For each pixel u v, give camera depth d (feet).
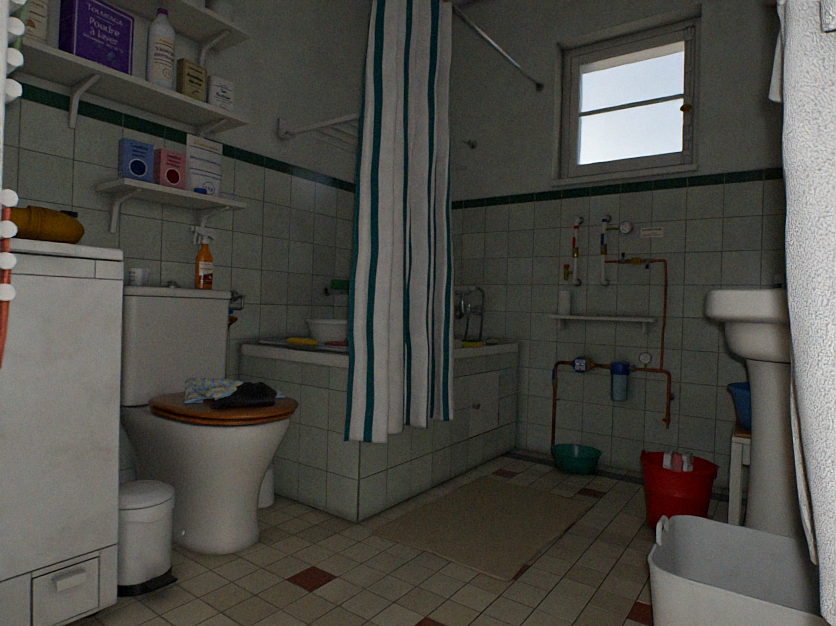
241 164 7.112
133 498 4.287
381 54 5.614
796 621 2.908
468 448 7.926
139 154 5.461
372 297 5.530
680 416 7.791
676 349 7.840
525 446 9.243
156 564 4.375
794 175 1.533
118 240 5.827
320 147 8.328
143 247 6.059
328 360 6.107
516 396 9.284
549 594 4.512
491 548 5.339
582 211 8.696
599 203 8.533
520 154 9.389
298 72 7.905
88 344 3.787
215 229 6.822
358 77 8.997
